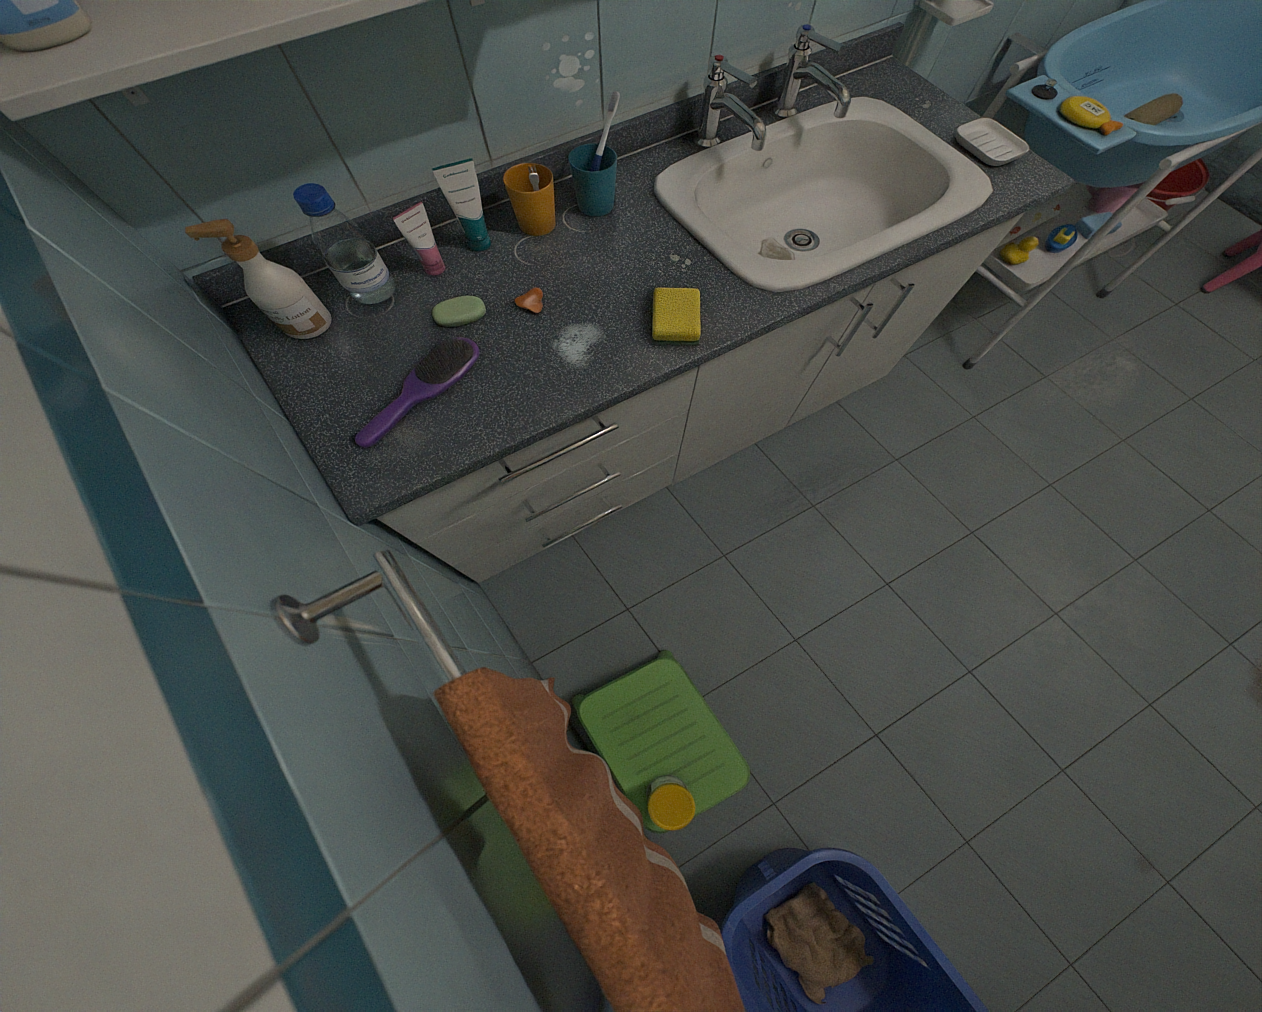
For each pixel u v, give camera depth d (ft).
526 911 1.551
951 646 4.940
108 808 0.683
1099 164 4.114
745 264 3.028
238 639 1.157
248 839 0.844
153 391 1.562
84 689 0.760
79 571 0.887
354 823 1.106
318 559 1.865
